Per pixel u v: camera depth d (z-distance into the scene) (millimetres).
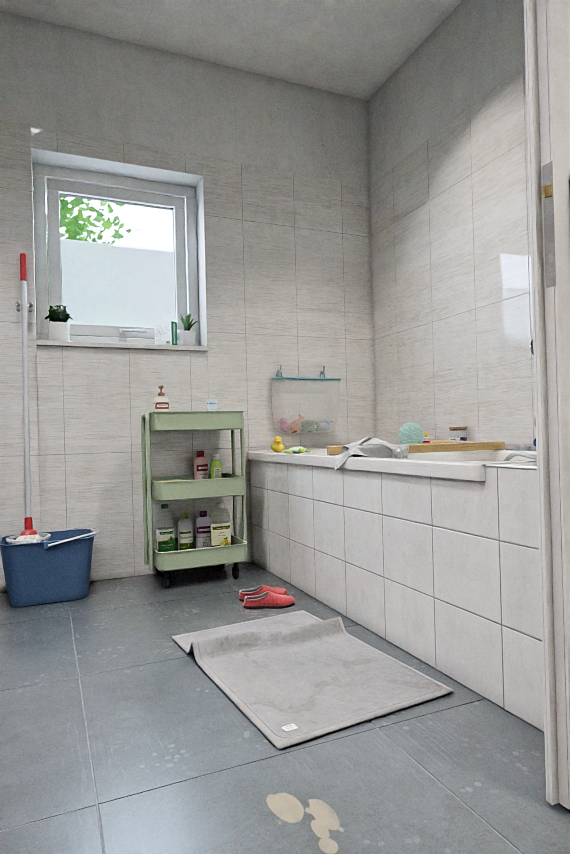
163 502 2748
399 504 1694
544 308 978
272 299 2993
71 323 2754
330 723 1260
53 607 2220
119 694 1451
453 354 2611
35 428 2526
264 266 2978
